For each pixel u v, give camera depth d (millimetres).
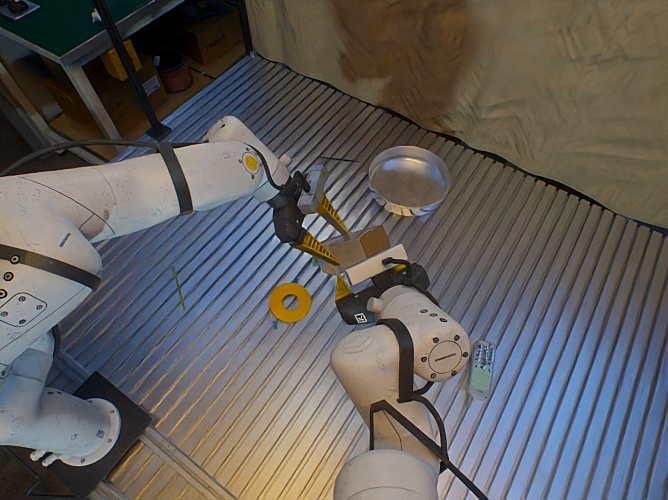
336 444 860
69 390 913
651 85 918
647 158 1024
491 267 1081
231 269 1075
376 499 292
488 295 1052
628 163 1065
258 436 866
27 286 352
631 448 857
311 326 994
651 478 830
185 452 850
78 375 906
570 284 1070
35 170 2180
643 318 1008
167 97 2190
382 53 1252
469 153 1295
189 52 2354
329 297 1047
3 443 592
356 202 1192
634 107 970
